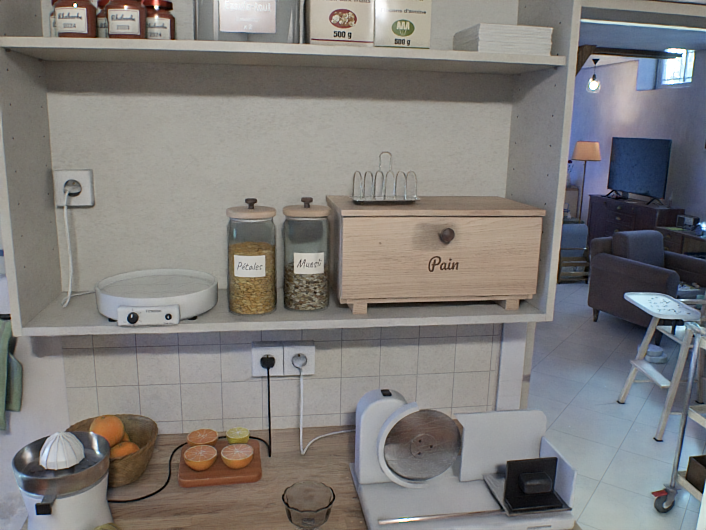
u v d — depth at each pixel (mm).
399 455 1282
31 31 1241
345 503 1303
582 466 3131
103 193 1407
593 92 8423
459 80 1473
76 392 1521
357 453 1309
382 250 1268
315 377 1609
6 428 1516
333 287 1398
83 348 1499
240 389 1585
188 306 1231
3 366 1384
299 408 1622
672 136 7500
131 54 1199
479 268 1310
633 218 7463
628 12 1543
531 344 1686
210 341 1544
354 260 1264
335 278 1361
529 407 3805
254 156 1440
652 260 5414
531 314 1341
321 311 1331
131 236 1438
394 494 1272
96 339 1499
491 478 1301
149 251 1452
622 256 5340
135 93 1369
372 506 1229
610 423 3603
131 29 1144
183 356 1542
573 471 1182
